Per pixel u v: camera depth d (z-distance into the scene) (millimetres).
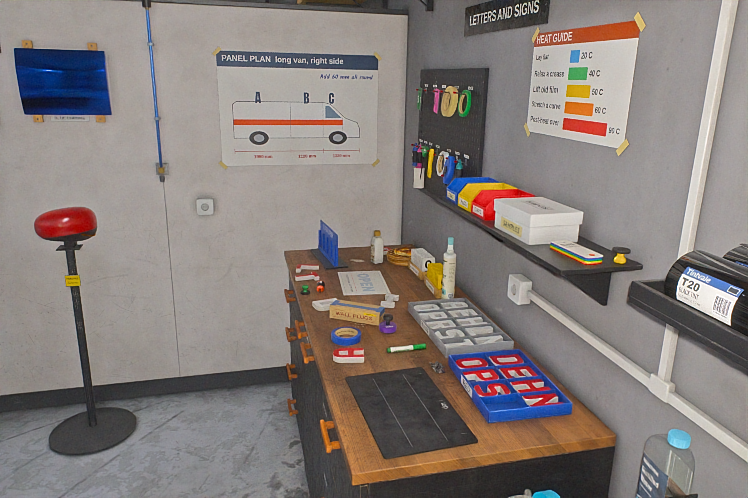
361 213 3312
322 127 3122
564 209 1567
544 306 1803
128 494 2527
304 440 2624
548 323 1820
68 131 2827
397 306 2299
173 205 3043
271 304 3328
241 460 2760
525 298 1917
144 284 3118
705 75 1174
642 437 1415
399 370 1788
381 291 2455
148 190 2992
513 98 1973
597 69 1514
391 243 3408
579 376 1666
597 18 1506
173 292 3169
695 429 1247
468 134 2324
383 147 3237
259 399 3279
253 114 3016
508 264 2070
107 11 2730
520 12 1889
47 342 3076
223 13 2853
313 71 3031
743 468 1133
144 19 2776
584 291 1496
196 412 3142
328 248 2863
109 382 3218
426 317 2168
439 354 1908
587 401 1634
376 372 1783
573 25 1611
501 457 1421
